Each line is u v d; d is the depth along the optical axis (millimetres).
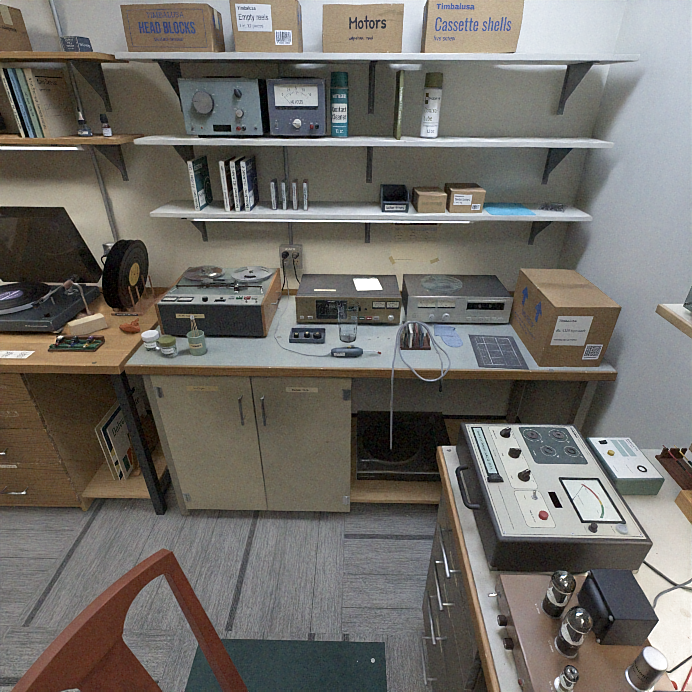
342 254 2020
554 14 1553
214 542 1892
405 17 1565
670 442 1294
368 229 1928
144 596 1688
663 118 1342
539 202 1885
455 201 1673
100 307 1958
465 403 2450
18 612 1634
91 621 657
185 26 1394
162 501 1990
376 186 1863
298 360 1578
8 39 1482
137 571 732
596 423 1687
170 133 1773
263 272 1932
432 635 1168
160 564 764
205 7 1371
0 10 1446
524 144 1535
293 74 1661
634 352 1465
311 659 1500
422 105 1592
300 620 1614
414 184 1856
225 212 1689
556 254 2001
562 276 1663
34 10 1574
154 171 1849
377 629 1588
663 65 1345
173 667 1480
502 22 1368
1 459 1820
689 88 1238
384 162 1814
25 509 2036
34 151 1817
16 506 2051
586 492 928
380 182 1855
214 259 2044
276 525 1968
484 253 2005
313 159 1813
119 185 1881
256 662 1492
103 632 674
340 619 1618
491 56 1405
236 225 1960
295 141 1543
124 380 1644
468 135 1757
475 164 1812
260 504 1934
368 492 1980
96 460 2078
